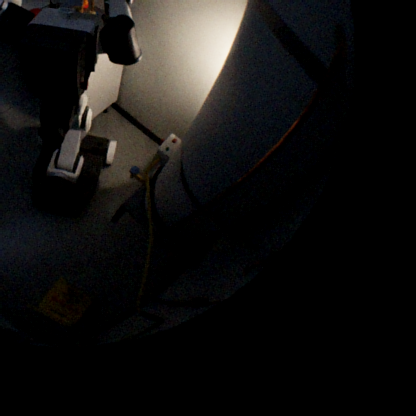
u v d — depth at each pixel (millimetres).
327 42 223
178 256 1152
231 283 362
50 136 988
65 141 1497
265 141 411
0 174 1741
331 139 236
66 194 1344
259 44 428
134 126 2060
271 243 377
